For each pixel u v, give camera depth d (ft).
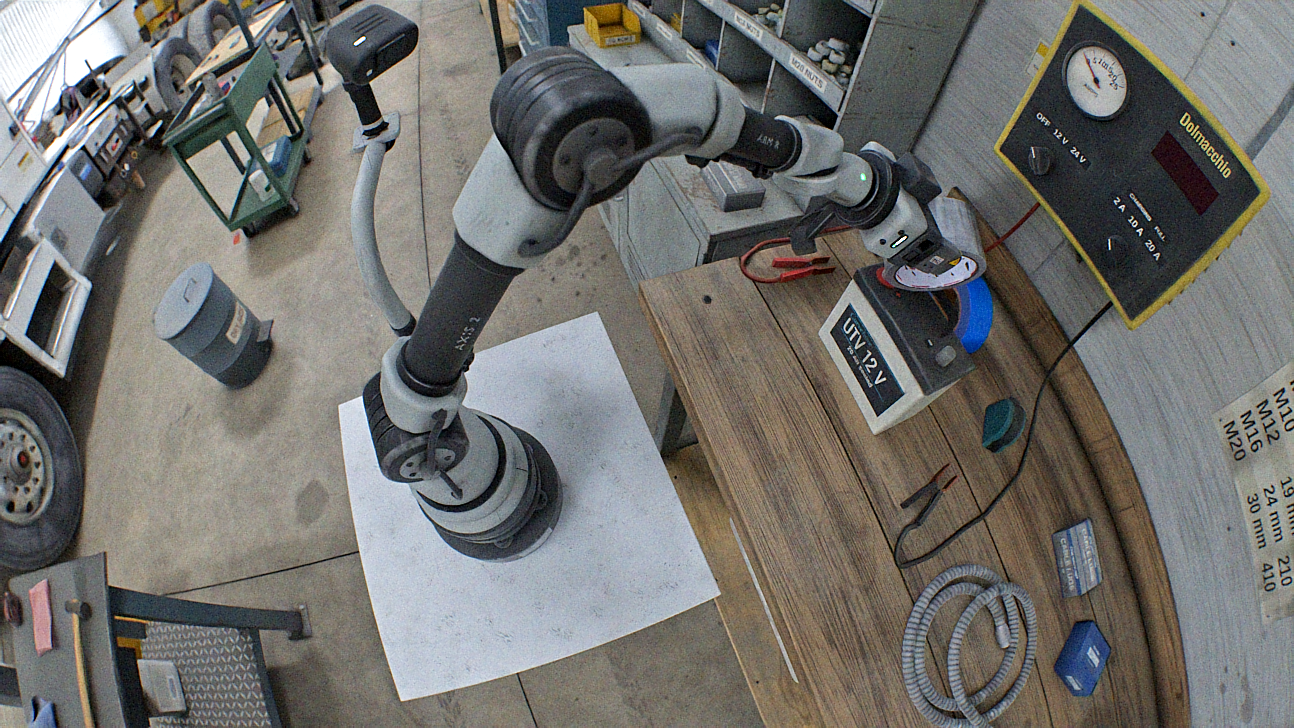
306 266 6.079
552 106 0.535
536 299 5.798
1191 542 1.166
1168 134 0.651
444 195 6.717
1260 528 0.669
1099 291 1.722
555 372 2.220
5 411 2.331
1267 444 0.678
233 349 4.606
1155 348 1.408
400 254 6.149
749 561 1.830
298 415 4.963
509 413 2.118
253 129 8.373
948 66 2.039
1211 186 0.553
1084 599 1.497
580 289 5.881
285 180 6.389
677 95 0.645
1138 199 0.872
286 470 4.628
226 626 2.683
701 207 2.990
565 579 1.791
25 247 2.982
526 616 1.713
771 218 2.972
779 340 2.145
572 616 1.722
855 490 1.819
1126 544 1.566
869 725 1.359
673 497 1.963
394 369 0.924
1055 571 1.590
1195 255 0.698
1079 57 0.859
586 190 0.639
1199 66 0.607
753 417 1.965
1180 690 0.912
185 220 6.867
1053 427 1.957
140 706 1.417
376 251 1.371
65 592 1.251
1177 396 1.292
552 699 3.745
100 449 4.388
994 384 2.071
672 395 2.990
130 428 4.641
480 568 1.793
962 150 2.390
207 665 2.648
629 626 1.711
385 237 6.313
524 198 0.648
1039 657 1.398
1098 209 1.061
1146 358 1.479
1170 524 1.340
